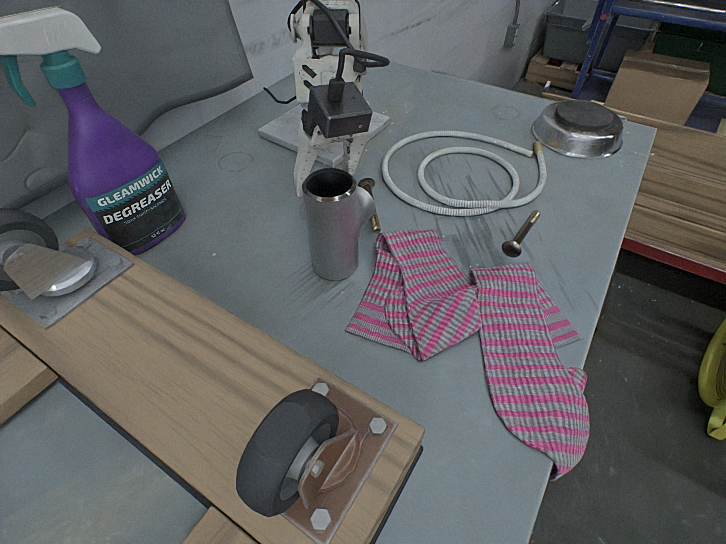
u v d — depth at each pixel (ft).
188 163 2.226
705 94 7.191
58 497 1.155
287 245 1.810
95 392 1.180
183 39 1.925
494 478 1.182
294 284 1.663
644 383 4.395
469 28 5.507
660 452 3.928
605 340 4.747
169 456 1.063
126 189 1.580
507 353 1.433
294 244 1.814
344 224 1.459
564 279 1.674
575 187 2.074
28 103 1.279
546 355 1.416
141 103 1.927
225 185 2.096
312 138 1.374
